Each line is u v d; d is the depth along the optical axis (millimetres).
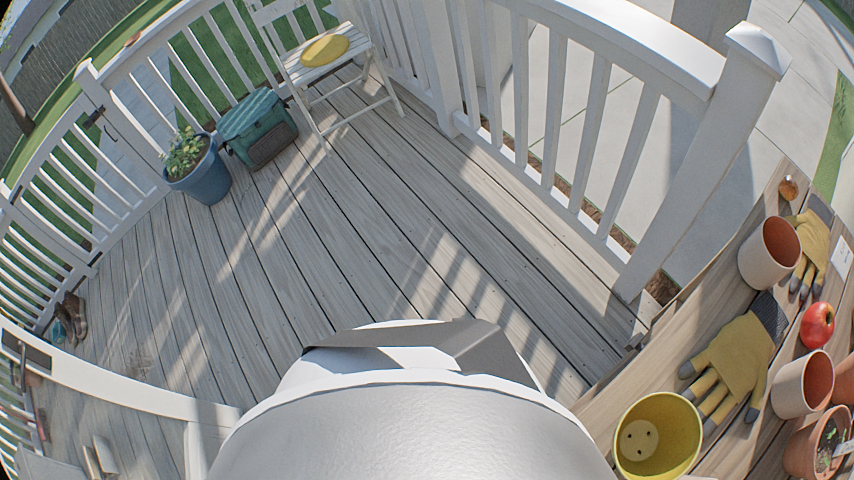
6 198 981
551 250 1395
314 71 1467
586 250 1370
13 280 1243
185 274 1637
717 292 417
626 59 664
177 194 1931
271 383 1318
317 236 1599
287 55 1592
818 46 1827
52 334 1554
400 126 1827
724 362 360
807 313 337
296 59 1553
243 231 1690
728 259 434
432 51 1301
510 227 1469
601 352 1188
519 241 1434
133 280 1693
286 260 1568
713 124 547
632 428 363
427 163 1685
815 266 377
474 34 1595
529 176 1379
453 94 1523
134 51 1202
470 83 1316
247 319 1464
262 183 1816
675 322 414
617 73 1801
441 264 1443
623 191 970
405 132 1801
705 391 356
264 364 1359
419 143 1751
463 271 1415
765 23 1987
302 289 1489
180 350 1442
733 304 404
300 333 1400
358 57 2093
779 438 299
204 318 1500
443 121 1662
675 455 311
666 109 1636
